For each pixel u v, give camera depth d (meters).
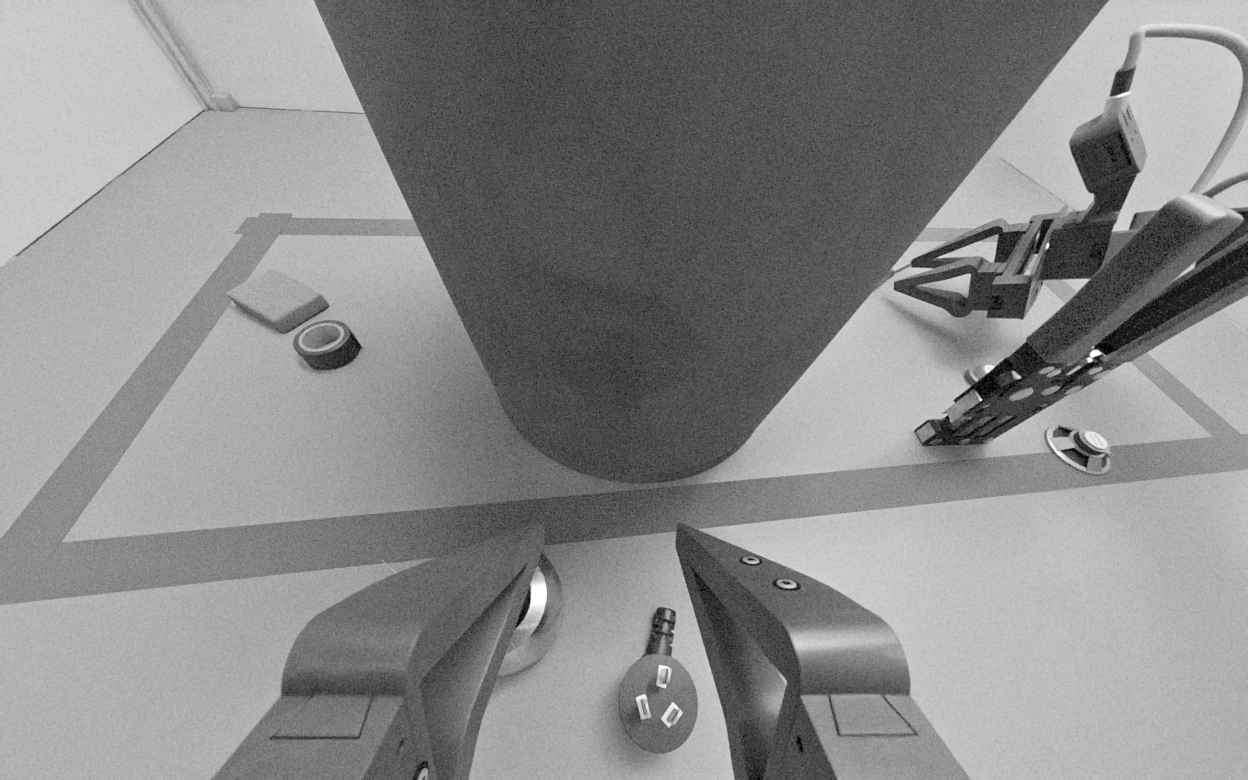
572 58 0.080
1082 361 0.249
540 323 0.155
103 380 0.297
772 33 0.074
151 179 0.452
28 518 0.238
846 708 0.062
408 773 0.063
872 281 0.157
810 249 0.119
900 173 0.105
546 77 0.084
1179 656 0.248
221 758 0.186
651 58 0.078
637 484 0.285
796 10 0.071
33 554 0.227
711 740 0.205
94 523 0.240
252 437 0.281
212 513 0.249
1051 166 0.637
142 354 0.313
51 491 0.248
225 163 0.485
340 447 0.282
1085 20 0.096
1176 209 0.170
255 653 0.210
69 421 0.276
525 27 0.078
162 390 0.296
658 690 0.189
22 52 0.375
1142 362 0.411
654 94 0.083
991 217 0.574
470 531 0.256
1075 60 0.601
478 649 0.098
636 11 0.072
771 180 0.097
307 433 0.286
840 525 0.279
